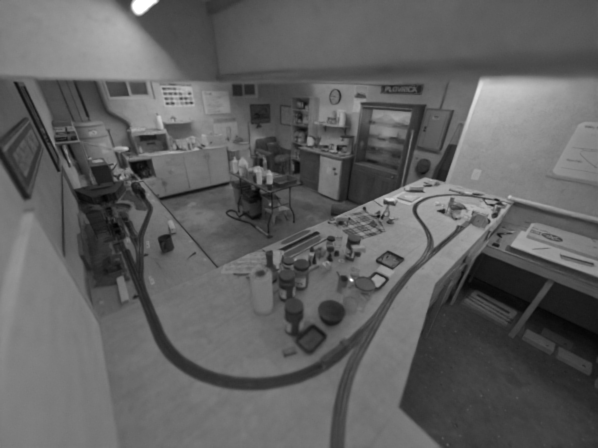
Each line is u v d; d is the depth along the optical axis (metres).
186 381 0.898
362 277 1.284
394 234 1.836
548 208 2.228
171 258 1.542
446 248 1.682
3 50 0.682
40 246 0.764
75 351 0.699
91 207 1.639
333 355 0.946
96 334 0.996
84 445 0.531
